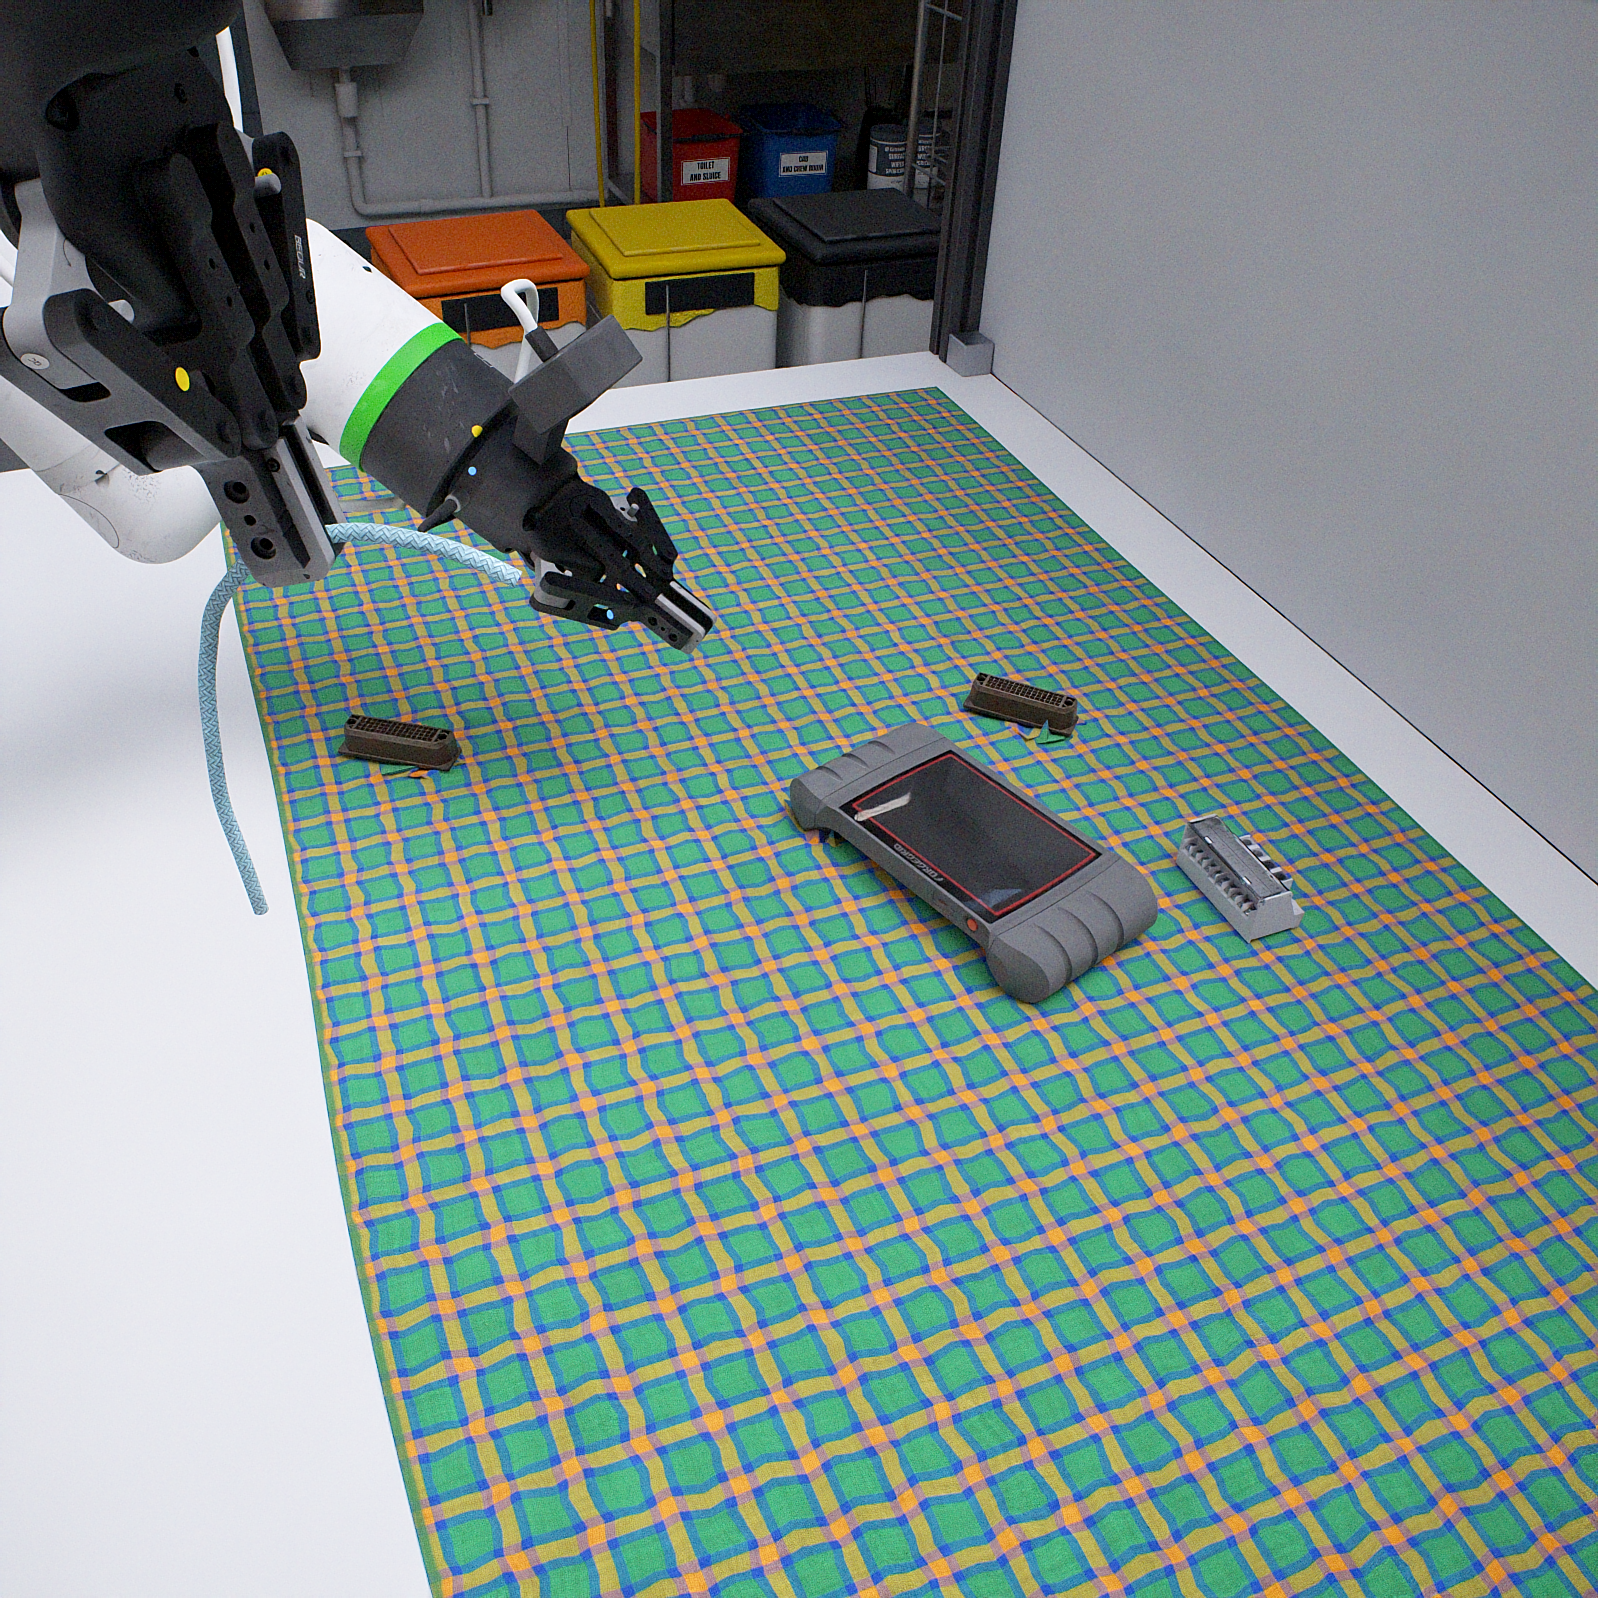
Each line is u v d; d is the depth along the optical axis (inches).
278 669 42.90
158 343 12.85
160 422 12.71
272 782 38.87
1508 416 37.42
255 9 151.48
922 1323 27.20
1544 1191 30.04
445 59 161.98
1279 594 47.76
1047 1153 30.40
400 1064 31.51
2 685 41.81
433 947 34.30
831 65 155.30
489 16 160.95
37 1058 31.17
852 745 41.16
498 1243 28.15
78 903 34.95
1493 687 39.94
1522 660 38.76
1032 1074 32.06
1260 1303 27.77
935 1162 30.11
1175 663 45.18
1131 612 47.43
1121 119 50.00
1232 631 46.89
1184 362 49.79
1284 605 47.64
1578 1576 23.75
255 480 13.65
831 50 154.28
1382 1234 29.09
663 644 44.76
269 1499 24.05
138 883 35.60
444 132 166.82
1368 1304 27.82
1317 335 43.43
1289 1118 31.36
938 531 51.09
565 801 38.70
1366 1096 31.91
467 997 33.12
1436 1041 33.27
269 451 13.75
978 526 51.51
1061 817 36.79
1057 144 53.98
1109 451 55.30
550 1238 28.29
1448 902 37.04
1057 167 54.32
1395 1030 33.49
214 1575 23.01
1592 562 35.95
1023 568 49.34
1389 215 39.67
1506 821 39.82
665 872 36.70
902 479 54.10
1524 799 39.72
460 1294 27.24
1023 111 55.60
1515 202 35.67
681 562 48.67
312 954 33.94
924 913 35.93
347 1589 22.97
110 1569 22.97
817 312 102.66
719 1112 30.89
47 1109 30.12
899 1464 25.03
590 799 38.81
